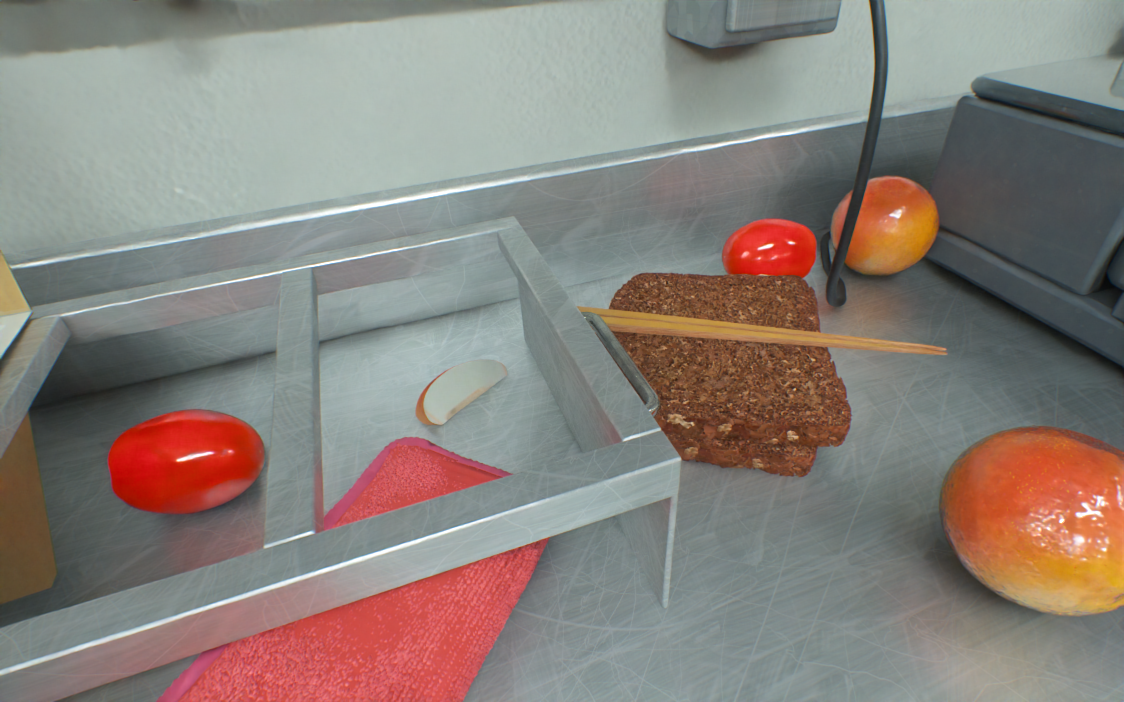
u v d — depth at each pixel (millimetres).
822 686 240
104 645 167
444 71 414
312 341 280
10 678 162
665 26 449
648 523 257
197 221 414
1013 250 422
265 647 230
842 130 504
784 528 300
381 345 442
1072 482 226
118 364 407
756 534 298
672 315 402
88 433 380
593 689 243
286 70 383
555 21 421
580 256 485
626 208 474
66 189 378
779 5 389
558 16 420
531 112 450
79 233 394
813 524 301
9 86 341
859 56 520
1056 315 404
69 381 402
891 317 442
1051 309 407
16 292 301
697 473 331
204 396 404
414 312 462
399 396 395
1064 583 225
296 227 396
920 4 512
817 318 392
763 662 249
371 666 224
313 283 330
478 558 203
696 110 496
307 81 390
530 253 339
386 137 425
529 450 351
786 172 508
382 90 408
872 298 464
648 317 389
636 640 258
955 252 466
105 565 301
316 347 286
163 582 180
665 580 255
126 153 378
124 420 388
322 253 350
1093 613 233
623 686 244
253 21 363
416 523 193
